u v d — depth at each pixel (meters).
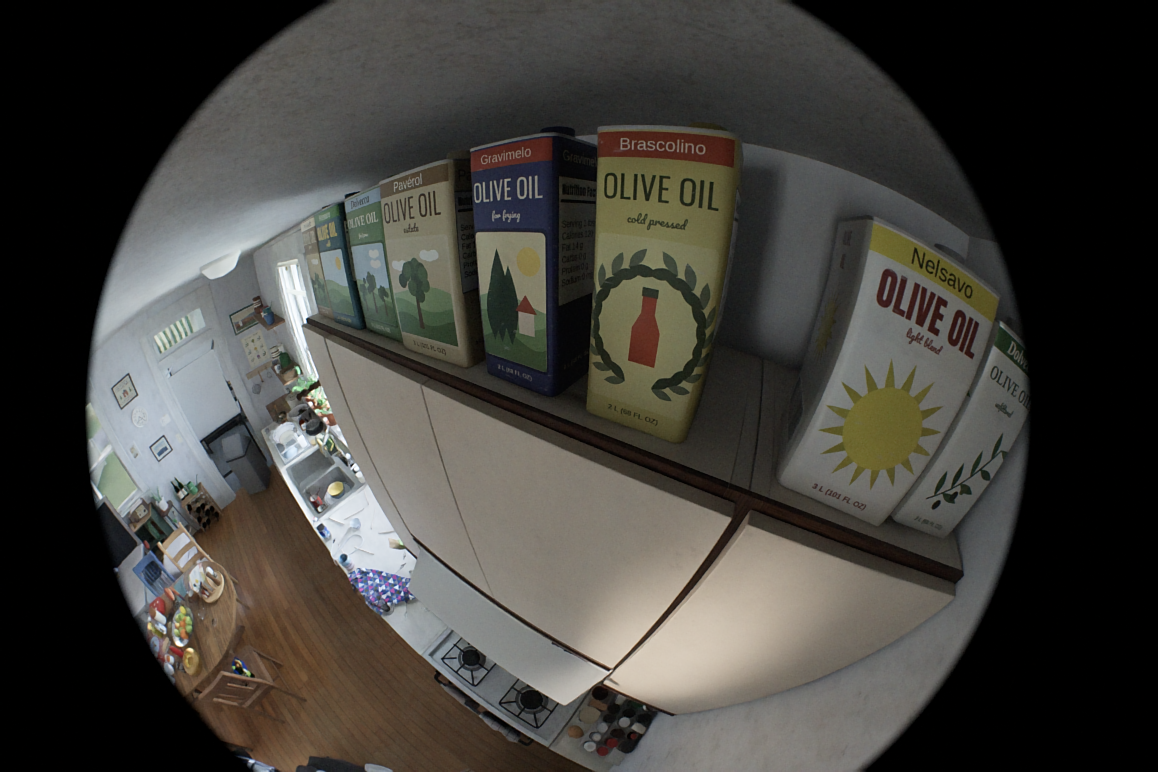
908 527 0.169
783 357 0.418
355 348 0.492
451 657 1.206
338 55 0.073
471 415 0.352
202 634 0.882
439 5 0.058
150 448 1.533
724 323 0.451
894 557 0.157
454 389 0.377
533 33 0.101
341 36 0.055
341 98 0.133
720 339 0.468
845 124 0.114
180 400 2.035
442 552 0.822
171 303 1.515
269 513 2.720
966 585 0.088
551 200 0.228
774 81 0.106
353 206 0.375
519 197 0.238
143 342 1.273
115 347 0.897
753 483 0.239
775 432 0.294
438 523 0.670
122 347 0.999
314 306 1.379
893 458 0.155
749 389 0.363
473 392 0.363
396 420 0.499
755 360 0.432
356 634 1.891
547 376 0.328
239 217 0.390
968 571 0.094
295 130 0.153
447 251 0.310
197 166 0.093
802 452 0.210
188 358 2.690
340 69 0.090
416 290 0.369
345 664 1.648
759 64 0.092
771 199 0.313
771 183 0.300
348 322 0.547
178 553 1.268
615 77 0.169
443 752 1.236
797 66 0.074
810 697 0.242
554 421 0.312
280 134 0.144
